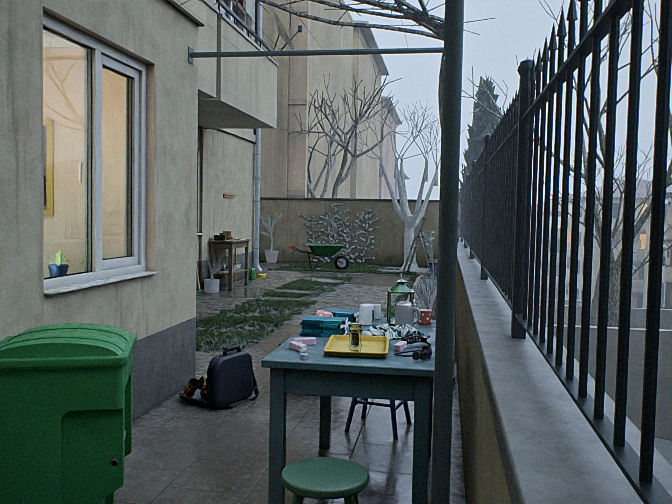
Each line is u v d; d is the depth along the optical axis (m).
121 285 3.913
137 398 4.161
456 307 6.604
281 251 17.417
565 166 1.274
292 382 2.605
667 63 0.702
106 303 3.745
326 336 3.087
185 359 4.921
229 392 4.495
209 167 10.960
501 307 2.667
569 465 0.982
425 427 2.521
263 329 7.348
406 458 3.588
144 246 4.321
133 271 4.178
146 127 4.298
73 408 2.441
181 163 4.744
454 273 1.591
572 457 1.015
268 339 6.853
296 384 2.603
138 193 4.268
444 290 1.588
